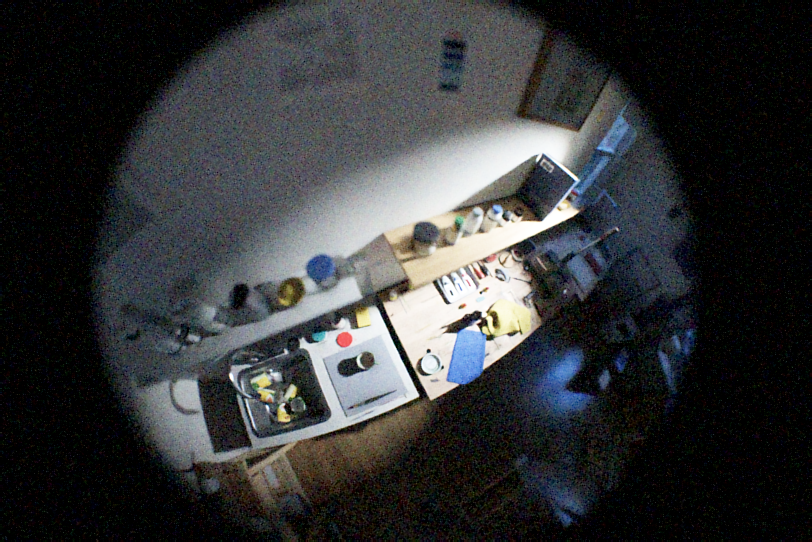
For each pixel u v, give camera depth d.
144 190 0.135
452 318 0.933
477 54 0.190
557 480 0.936
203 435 0.738
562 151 0.538
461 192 0.569
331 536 0.705
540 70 0.205
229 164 0.217
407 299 0.975
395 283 1.002
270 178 0.283
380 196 0.454
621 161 0.888
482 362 0.823
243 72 0.117
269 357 0.784
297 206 0.367
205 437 0.744
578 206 0.739
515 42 0.160
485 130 0.371
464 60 0.200
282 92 0.170
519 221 0.636
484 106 0.305
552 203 0.560
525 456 1.145
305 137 0.252
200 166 0.186
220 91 0.120
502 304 0.905
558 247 1.254
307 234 0.451
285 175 0.294
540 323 0.915
